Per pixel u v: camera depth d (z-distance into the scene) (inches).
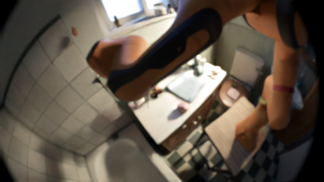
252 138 11.56
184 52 4.86
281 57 3.08
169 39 4.24
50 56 9.45
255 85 31.43
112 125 28.20
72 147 21.34
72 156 20.57
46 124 12.97
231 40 34.35
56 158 13.35
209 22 3.37
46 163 8.63
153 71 5.79
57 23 7.38
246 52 27.96
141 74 5.86
